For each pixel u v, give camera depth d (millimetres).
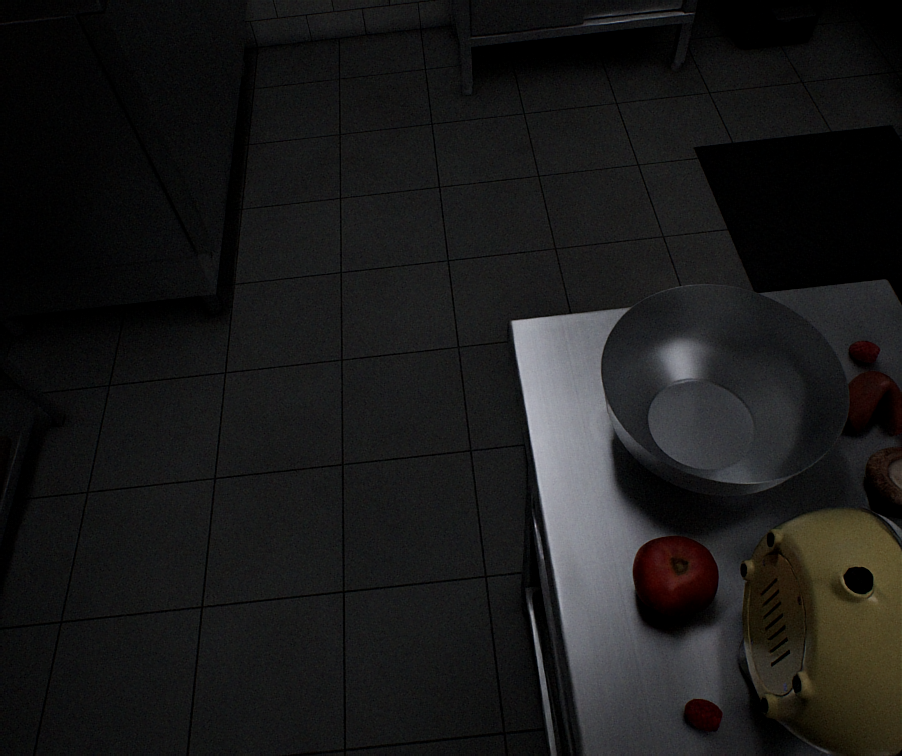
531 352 742
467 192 2178
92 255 1712
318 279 2027
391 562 1564
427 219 2127
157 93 1461
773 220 2021
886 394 652
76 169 1509
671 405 692
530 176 2198
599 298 1923
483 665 1436
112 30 1279
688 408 689
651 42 2529
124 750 1395
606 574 612
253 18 2585
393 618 1498
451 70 2519
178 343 1935
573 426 692
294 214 2177
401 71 2535
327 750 1371
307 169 2285
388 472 1683
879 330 728
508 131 2320
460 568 1547
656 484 653
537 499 660
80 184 1541
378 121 2392
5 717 1443
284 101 2486
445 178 2219
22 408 1681
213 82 1865
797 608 462
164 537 1632
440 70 2523
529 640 1456
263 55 2645
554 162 2225
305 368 1862
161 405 1829
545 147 2266
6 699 1462
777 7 2344
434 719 1388
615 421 607
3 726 1434
